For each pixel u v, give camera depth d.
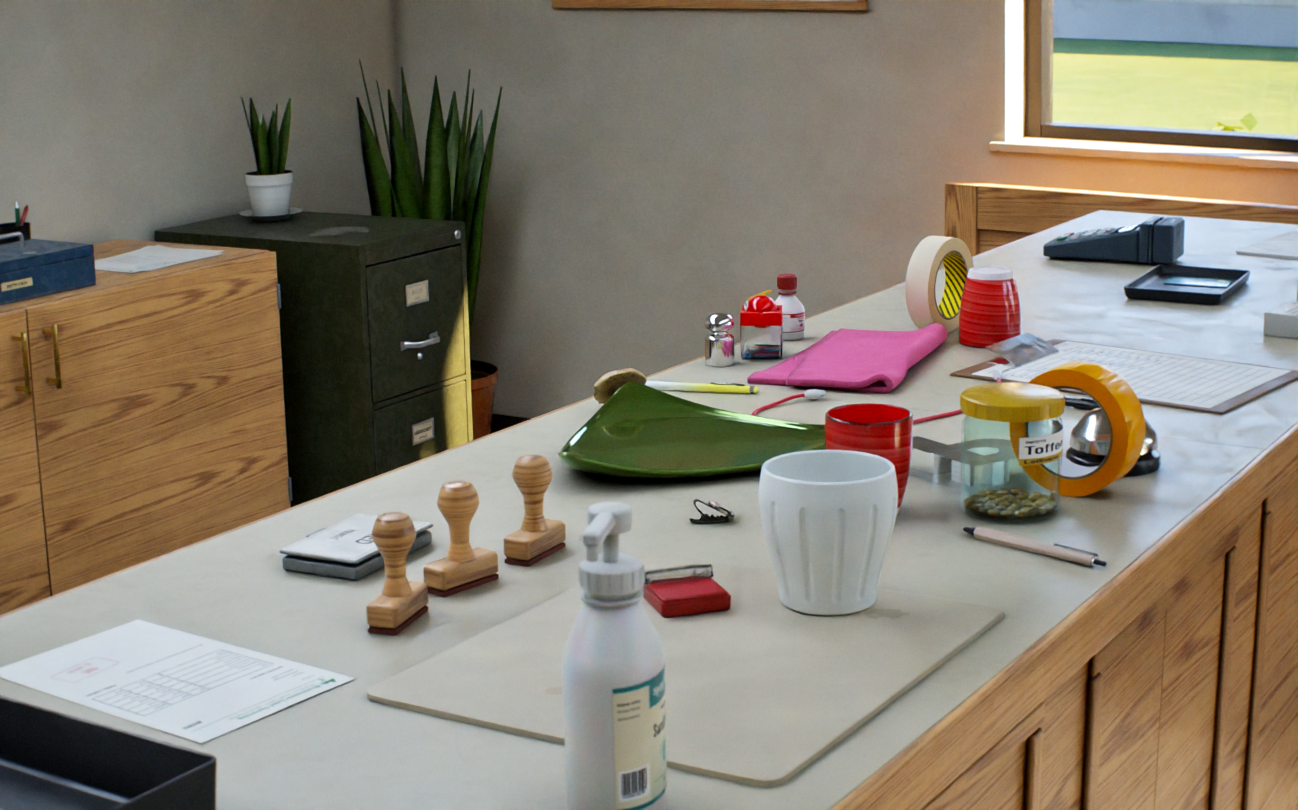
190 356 4.452
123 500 4.320
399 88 5.802
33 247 4.242
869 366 2.256
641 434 1.989
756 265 5.327
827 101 5.129
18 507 4.068
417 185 5.522
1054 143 4.865
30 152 4.680
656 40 5.345
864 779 1.207
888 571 1.591
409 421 4.919
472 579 1.569
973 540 1.663
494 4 5.581
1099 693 1.826
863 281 5.179
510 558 1.629
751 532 1.699
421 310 4.915
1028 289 2.752
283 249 4.817
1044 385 1.773
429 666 1.396
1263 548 2.296
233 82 5.236
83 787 1.198
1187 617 2.072
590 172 5.530
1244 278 2.745
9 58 4.592
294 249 4.799
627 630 1.118
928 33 4.952
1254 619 2.314
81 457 4.204
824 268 5.228
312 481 4.914
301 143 5.486
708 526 1.718
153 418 4.374
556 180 5.591
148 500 4.385
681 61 5.319
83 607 1.537
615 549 1.124
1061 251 2.970
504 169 5.672
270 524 1.746
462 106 5.702
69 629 1.488
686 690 1.344
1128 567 1.582
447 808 1.179
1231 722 2.278
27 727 1.220
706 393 2.191
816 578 1.467
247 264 4.577
